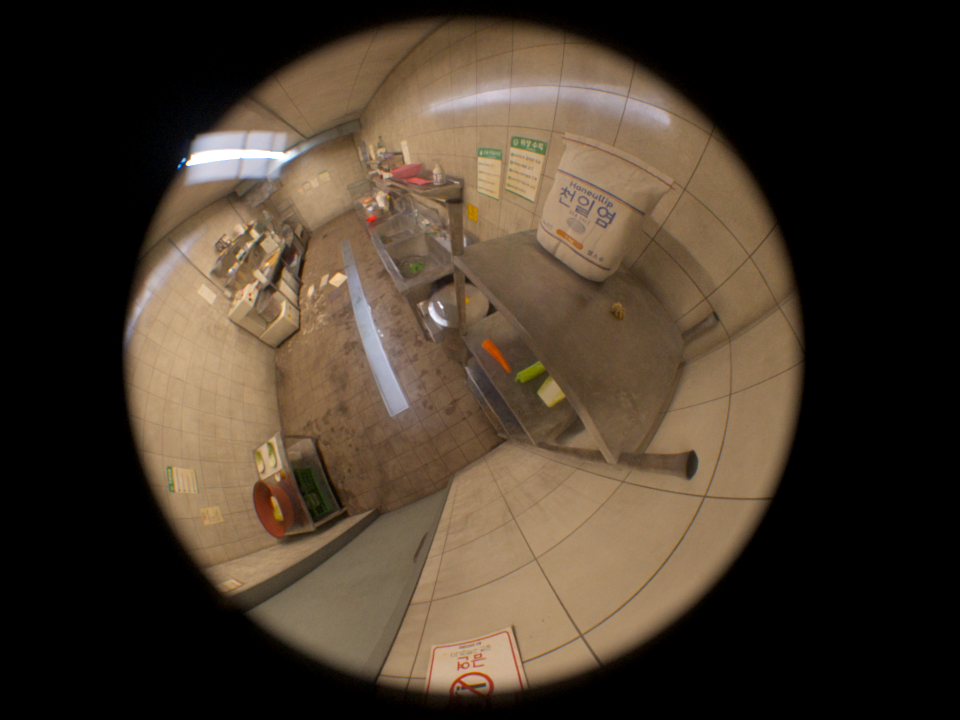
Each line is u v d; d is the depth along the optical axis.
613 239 0.243
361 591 0.206
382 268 2.529
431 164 0.952
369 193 2.485
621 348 0.294
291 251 2.586
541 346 0.300
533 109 0.228
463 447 1.513
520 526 0.319
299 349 1.983
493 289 0.354
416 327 2.036
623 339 0.302
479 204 0.899
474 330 0.799
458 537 0.389
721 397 0.117
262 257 1.914
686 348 0.314
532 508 0.371
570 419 0.627
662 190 0.106
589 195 0.216
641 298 0.356
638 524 0.116
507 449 1.206
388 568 0.357
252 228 1.416
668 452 0.183
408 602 0.135
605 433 0.232
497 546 0.279
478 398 1.500
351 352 1.931
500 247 0.418
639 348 0.293
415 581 0.210
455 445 1.522
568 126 0.217
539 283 0.362
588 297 0.348
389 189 2.187
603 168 0.161
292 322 1.929
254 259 1.678
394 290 2.300
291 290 2.155
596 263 0.307
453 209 0.286
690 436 0.153
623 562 0.075
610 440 0.225
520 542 0.258
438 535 0.444
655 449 0.224
